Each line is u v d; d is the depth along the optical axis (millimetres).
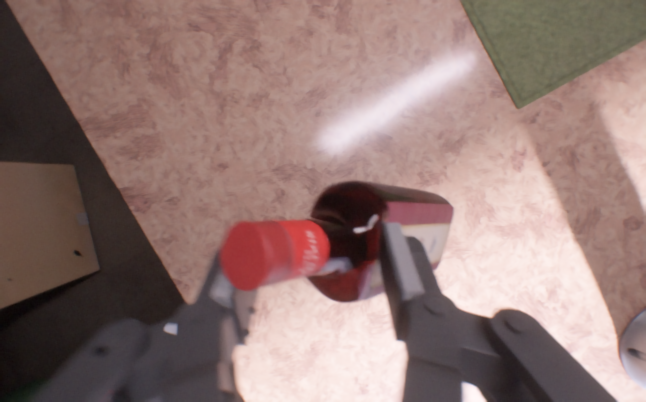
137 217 576
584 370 70
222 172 566
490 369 82
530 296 562
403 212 146
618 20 523
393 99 547
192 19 550
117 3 552
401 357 577
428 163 553
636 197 545
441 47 539
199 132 562
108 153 570
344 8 540
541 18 527
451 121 547
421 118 548
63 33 558
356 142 554
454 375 66
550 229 553
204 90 557
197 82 556
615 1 521
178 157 566
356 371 582
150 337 88
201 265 578
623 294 557
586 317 561
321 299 575
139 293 1445
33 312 1468
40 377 1488
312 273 114
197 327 84
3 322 1476
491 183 551
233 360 97
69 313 1462
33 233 1163
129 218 1424
